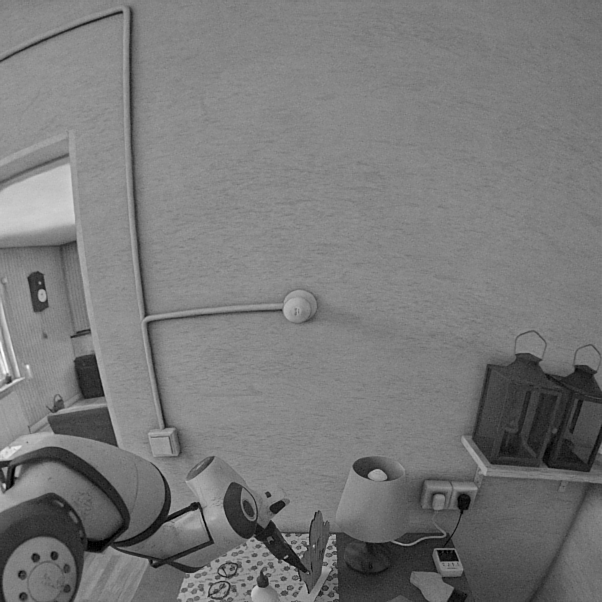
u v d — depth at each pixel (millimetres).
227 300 760
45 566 220
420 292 749
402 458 1049
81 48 274
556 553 1307
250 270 715
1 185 512
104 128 435
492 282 717
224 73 387
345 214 632
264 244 676
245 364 869
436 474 1083
